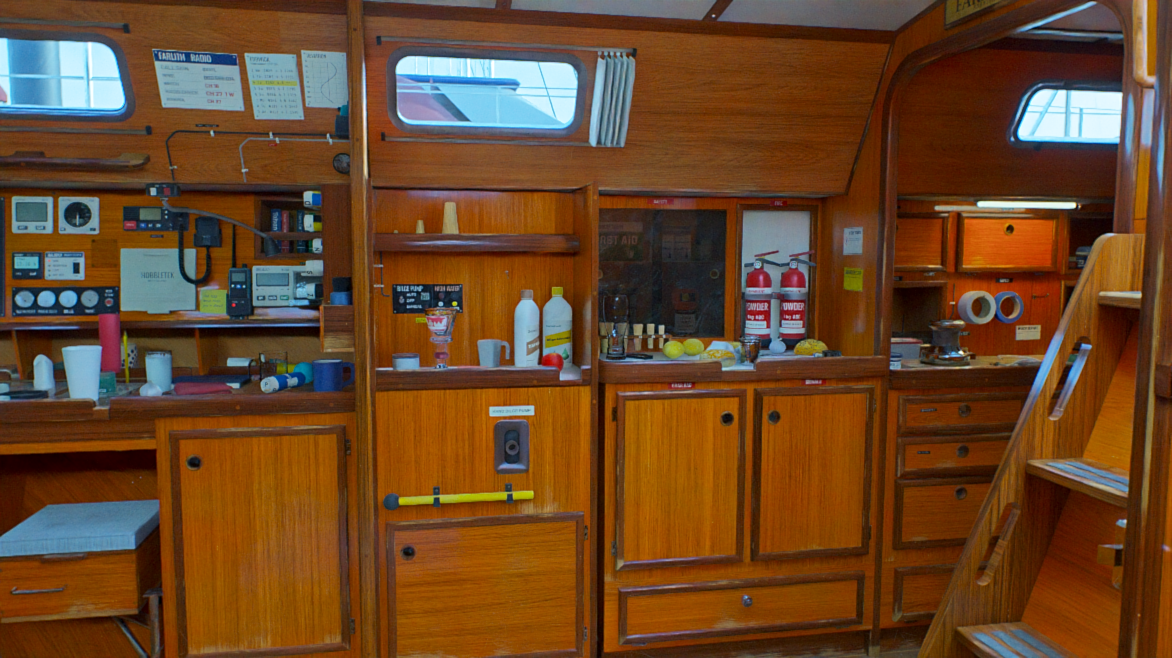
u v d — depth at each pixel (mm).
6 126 2167
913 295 3206
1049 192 2825
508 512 2325
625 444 2356
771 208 2812
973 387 2538
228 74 2180
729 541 2442
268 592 2233
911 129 2597
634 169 2529
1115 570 733
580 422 2340
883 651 2617
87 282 2518
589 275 2369
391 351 2550
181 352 2848
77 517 2343
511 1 2134
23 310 2481
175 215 2555
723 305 2906
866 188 2571
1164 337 686
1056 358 1463
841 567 2531
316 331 2931
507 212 2576
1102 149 2747
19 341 2556
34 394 2302
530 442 2319
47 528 2250
